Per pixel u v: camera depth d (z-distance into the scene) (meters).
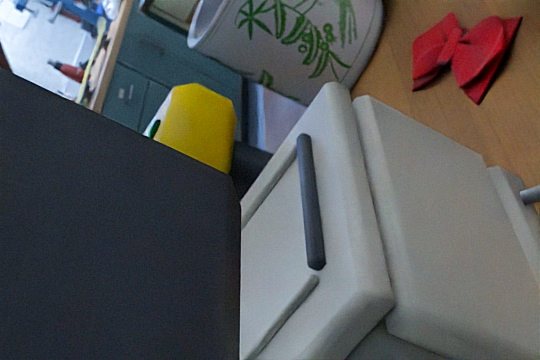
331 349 0.266
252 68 0.669
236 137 4.247
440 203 0.323
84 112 0.153
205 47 0.662
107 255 0.127
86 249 0.126
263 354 0.300
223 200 0.156
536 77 0.440
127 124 3.777
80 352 0.110
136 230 0.136
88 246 0.126
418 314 0.258
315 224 0.298
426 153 0.355
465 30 0.513
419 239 0.290
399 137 0.352
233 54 0.659
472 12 0.540
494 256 0.313
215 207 0.153
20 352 0.105
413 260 0.276
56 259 0.121
